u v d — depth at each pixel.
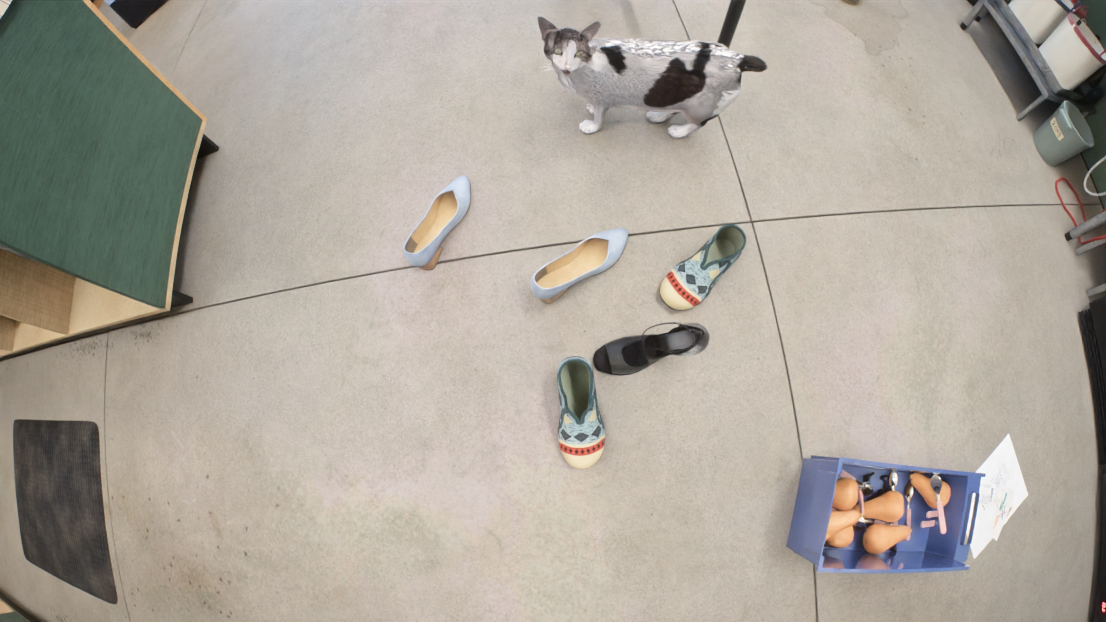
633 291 0.941
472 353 0.913
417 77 1.095
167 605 0.744
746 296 0.936
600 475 0.852
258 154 1.053
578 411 0.867
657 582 0.797
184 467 0.844
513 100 1.065
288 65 1.137
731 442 0.863
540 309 0.933
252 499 0.832
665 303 0.917
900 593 0.760
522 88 1.075
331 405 0.887
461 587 0.797
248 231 0.994
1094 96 0.864
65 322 0.802
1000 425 0.845
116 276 0.664
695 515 0.829
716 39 1.121
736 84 0.812
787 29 1.141
